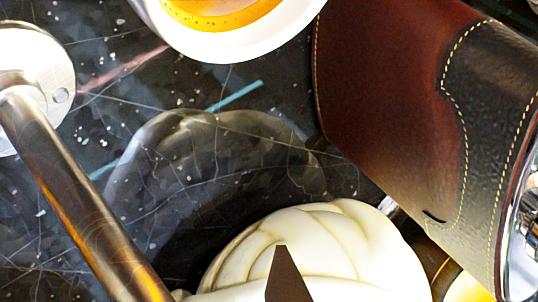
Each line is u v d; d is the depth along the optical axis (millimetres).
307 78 353
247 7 258
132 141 321
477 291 408
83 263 342
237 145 353
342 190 409
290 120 362
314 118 369
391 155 320
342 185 407
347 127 343
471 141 274
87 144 310
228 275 342
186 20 246
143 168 332
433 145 293
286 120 361
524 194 266
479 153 272
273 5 259
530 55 259
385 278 342
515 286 299
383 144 322
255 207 381
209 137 342
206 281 354
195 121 333
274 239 343
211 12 251
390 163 324
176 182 346
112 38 291
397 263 348
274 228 346
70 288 346
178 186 348
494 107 262
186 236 367
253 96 342
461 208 291
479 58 266
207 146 344
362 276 339
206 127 338
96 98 301
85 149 311
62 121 299
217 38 250
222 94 333
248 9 258
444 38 277
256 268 335
